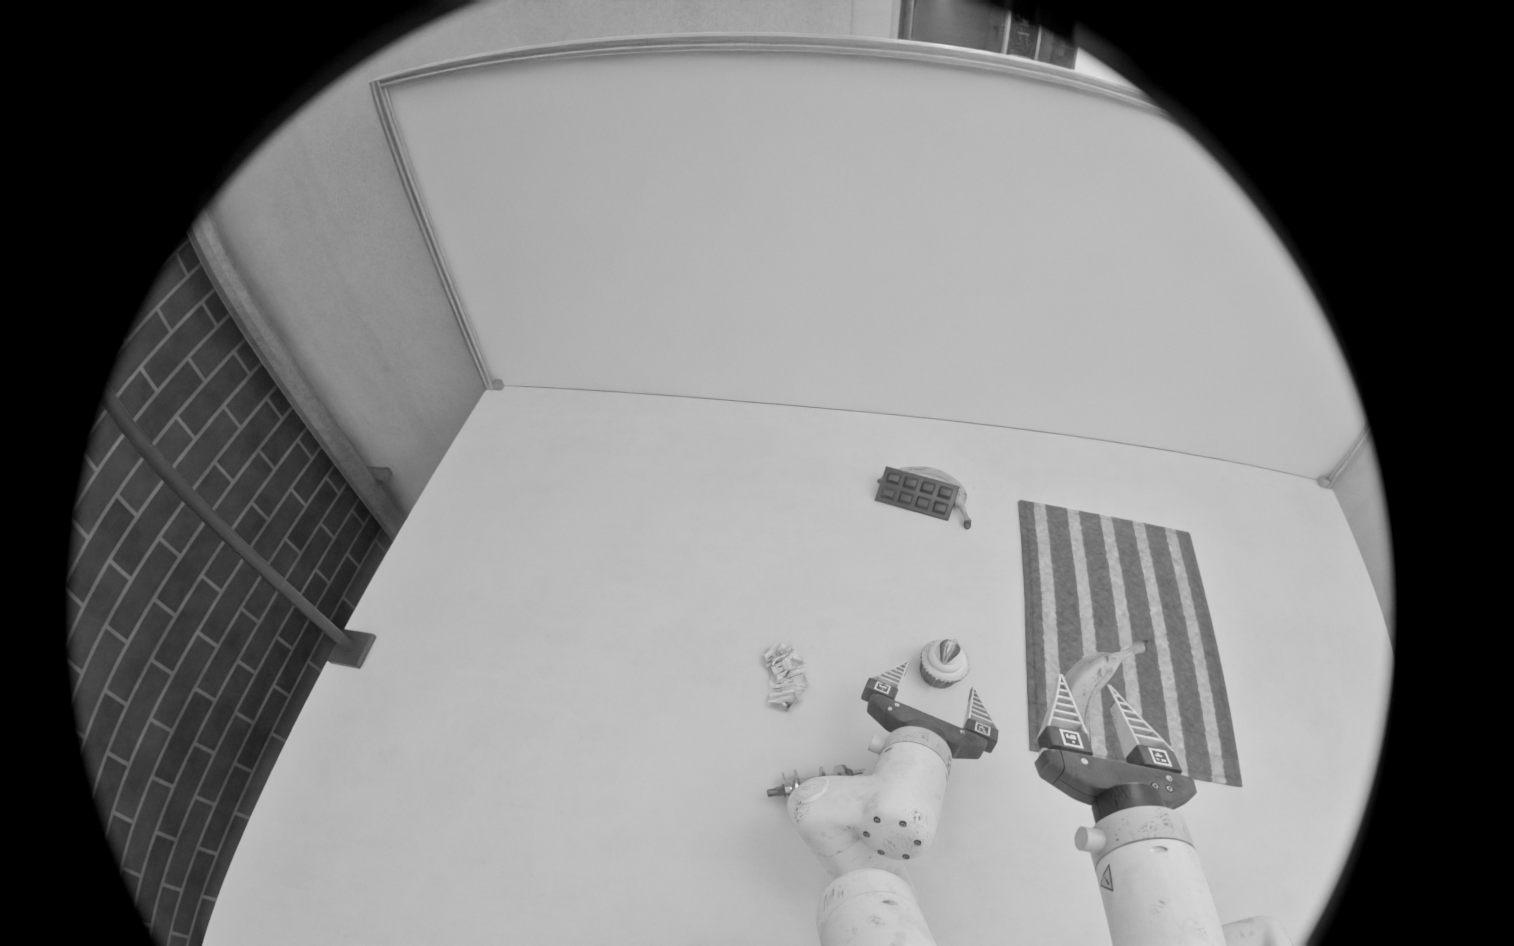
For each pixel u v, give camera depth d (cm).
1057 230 79.0
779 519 100.0
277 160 87.3
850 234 86.0
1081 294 86.4
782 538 97.7
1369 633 83.6
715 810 73.9
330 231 101.2
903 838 52.8
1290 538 95.2
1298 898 62.9
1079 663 55.3
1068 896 66.5
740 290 97.2
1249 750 74.7
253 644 141.8
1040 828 71.1
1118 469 104.8
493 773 77.2
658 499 103.3
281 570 149.0
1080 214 76.2
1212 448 104.6
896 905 41.4
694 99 72.8
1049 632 85.9
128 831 104.0
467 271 100.6
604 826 73.2
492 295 104.4
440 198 89.0
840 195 81.3
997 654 84.7
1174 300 83.1
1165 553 93.4
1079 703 53.8
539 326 109.2
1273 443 99.8
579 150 80.6
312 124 81.8
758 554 96.0
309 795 75.7
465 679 85.0
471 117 77.3
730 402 117.2
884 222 83.5
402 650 88.0
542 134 79.0
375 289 112.3
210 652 128.5
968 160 73.7
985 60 61.1
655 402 117.9
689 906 67.9
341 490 168.3
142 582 108.1
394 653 87.8
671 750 78.4
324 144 85.7
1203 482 102.9
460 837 72.7
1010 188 75.6
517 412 117.9
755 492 103.5
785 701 80.4
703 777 76.3
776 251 90.4
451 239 95.4
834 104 70.8
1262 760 73.8
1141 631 85.4
